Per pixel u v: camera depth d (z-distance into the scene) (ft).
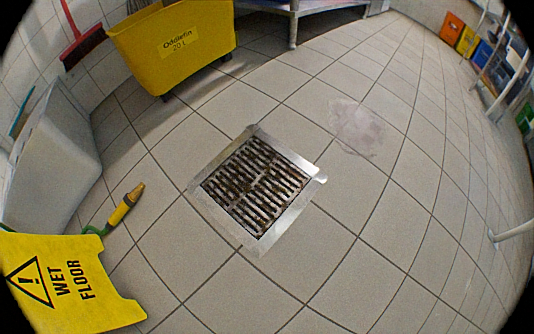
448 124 1.807
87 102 1.876
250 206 1.383
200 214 1.356
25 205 0.539
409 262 1.098
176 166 1.547
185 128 1.739
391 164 1.523
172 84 1.723
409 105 1.915
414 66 2.478
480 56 3.054
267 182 1.458
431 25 4.933
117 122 1.857
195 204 1.392
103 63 1.753
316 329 0.930
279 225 1.306
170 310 0.979
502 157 1.536
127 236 1.239
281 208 1.362
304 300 1.053
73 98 1.522
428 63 2.686
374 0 3.211
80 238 0.943
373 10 3.675
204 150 1.615
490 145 1.666
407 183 1.429
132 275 1.081
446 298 0.819
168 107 1.896
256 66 2.182
